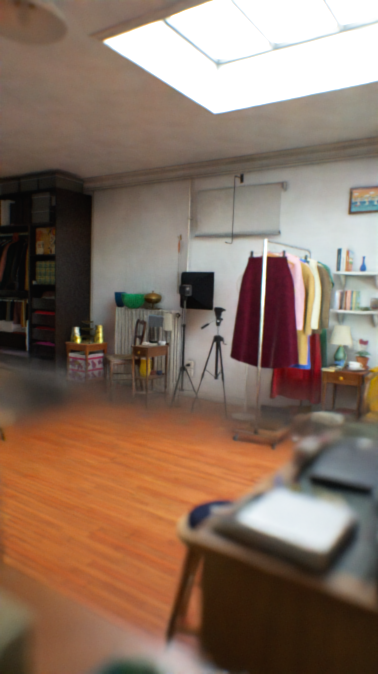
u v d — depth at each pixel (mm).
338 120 3721
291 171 4571
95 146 4636
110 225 5912
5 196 6197
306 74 3187
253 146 4465
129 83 3174
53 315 5767
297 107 3488
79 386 361
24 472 3084
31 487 2860
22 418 372
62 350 5864
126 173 5652
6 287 6374
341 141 4231
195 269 5256
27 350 6060
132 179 5668
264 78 3354
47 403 356
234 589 883
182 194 5286
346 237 4324
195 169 5170
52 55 2821
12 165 5498
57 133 4276
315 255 4495
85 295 6106
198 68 3355
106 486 2911
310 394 4320
